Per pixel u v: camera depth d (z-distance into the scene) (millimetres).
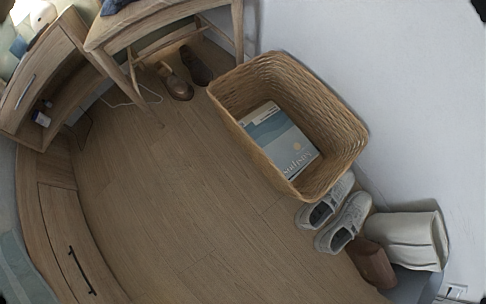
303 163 557
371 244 382
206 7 292
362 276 430
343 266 475
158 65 663
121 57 627
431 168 236
